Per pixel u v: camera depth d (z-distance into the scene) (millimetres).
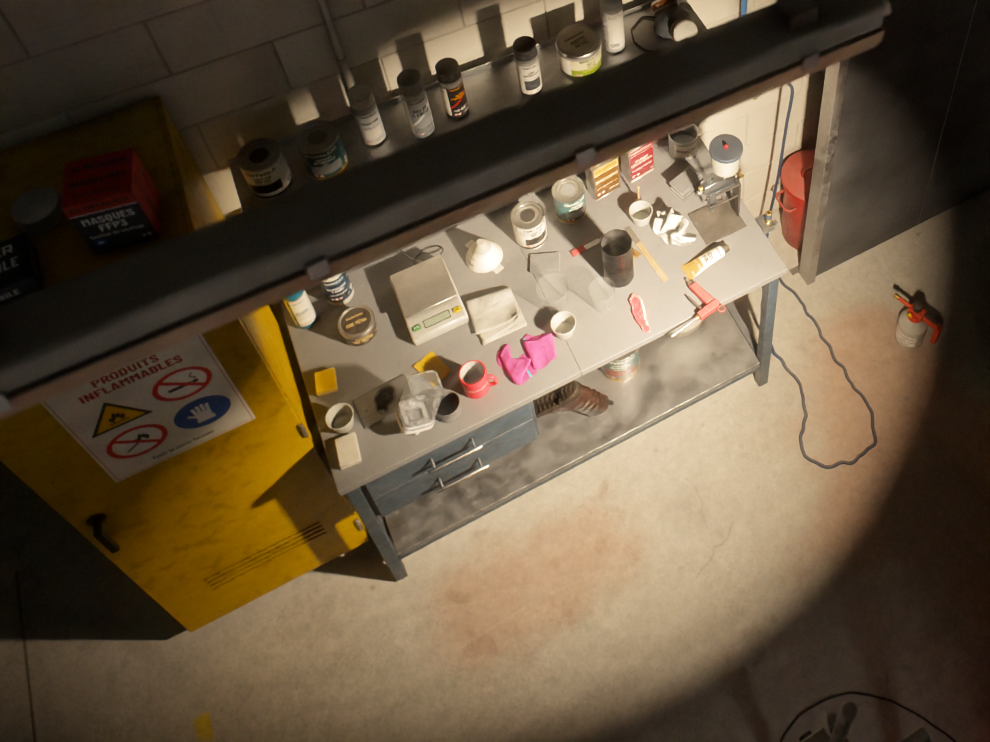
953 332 4555
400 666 3660
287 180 2995
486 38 3303
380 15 3036
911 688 3657
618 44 3361
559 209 3770
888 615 3808
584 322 3564
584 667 3673
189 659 3657
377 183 1239
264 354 2946
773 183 4761
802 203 4528
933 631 3777
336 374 3419
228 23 2800
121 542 3104
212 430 2979
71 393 2606
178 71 2818
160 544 3209
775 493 4084
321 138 2978
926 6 3743
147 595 3788
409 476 3395
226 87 2928
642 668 3676
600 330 3546
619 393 4127
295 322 3493
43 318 1114
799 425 4265
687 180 3898
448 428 3311
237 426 3025
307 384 3394
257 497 3309
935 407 4330
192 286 1144
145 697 3579
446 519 3797
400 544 3737
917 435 4250
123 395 2704
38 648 3668
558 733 3541
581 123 1305
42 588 3794
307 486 3413
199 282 1147
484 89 3274
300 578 3838
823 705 3616
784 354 4467
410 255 3717
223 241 1182
